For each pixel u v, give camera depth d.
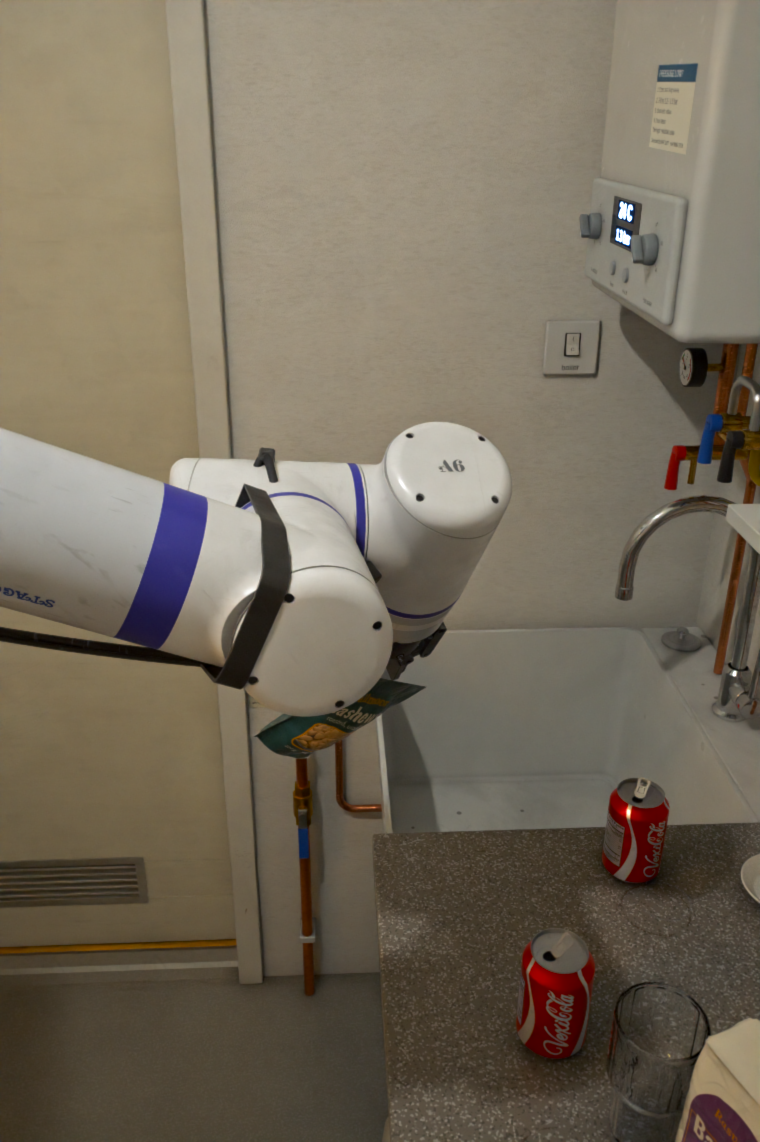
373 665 0.588
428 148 1.427
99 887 2.110
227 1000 2.053
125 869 2.106
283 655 0.572
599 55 1.387
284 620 0.562
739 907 1.084
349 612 0.569
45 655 1.862
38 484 0.527
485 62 1.383
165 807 2.029
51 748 1.952
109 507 0.540
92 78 1.454
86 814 2.026
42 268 1.564
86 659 1.871
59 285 1.577
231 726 1.810
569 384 1.589
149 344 1.624
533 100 1.407
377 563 0.731
